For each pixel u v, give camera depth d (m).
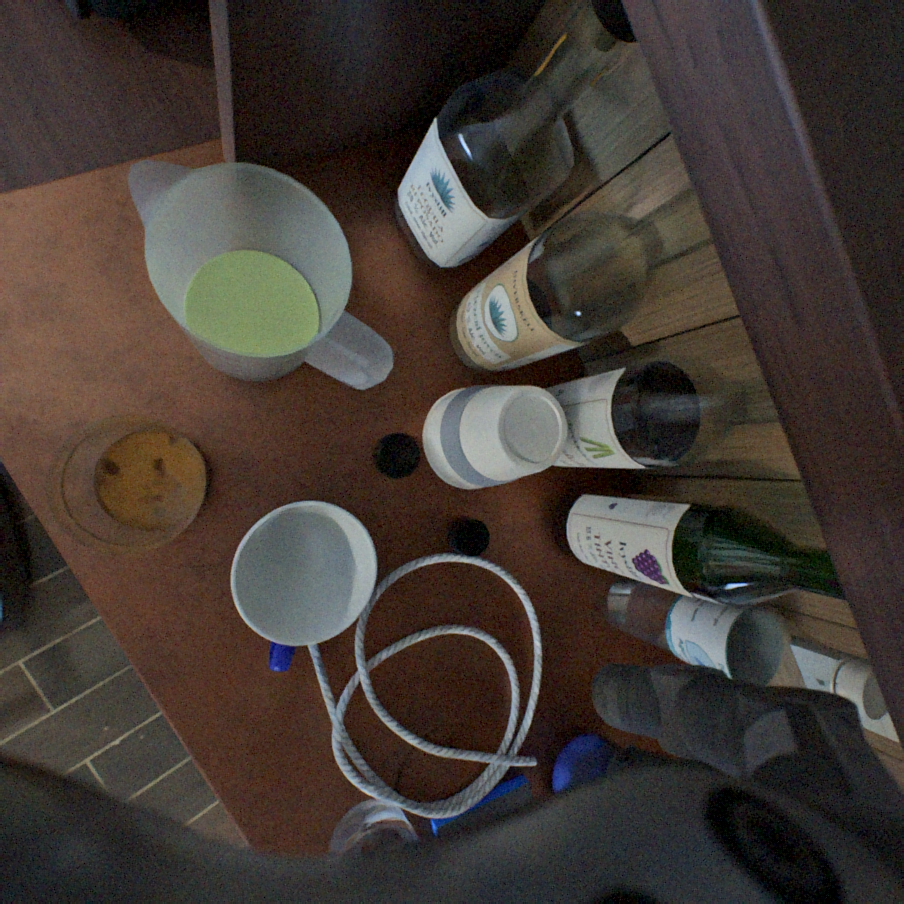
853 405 0.093
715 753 0.090
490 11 0.350
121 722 1.135
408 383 0.452
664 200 0.362
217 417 0.392
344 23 0.296
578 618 0.514
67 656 1.101
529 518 0.495
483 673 0.472
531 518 0.496
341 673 0.422
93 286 0.364
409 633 0.446
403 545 0.446
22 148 0.399
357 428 0.434
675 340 0.412
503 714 0.478
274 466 0.407
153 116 0.435
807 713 0.072
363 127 0.417
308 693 0.412
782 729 0.065
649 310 0.420
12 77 0.398
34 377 0.349
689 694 0.099
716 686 0.095
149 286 0.377
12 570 0.998
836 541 0.109
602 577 0.527
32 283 0.350
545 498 0.503
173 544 0.378
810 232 0.086
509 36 0.391
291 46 0.293
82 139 0.415
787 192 0.086
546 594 0.500
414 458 0.417
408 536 0.448
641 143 0.357
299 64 0.311
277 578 0.394
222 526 0.391
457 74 0.408
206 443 0.389
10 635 1.065
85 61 0.417
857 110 0.086
